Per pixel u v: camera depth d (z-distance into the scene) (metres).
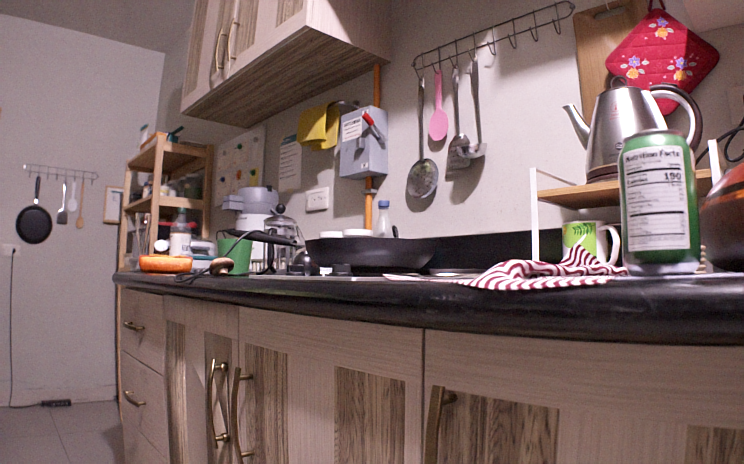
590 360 0.340
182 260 1.209
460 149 1.067
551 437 0.355
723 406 0.262
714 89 0.729
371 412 0.510
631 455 0.305
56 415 2.234
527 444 0.370
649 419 0.300
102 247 2.779
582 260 0.724
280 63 1.370
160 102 3.067
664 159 0.322
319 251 0.769
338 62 1.371
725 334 0.253
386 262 0.750
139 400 1.163
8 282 2.333
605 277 0.345
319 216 1.561
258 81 1.501
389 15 1.379
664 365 0.298
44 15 2.433
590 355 0.341
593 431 0.330
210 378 0.746
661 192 0.321
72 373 2.554
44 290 2.489
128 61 2.955
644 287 0.298
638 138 0.341
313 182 1.603
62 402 2.410
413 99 1.293
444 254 1.145
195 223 2.240
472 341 0.424
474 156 1.066
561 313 0.336
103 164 2.815
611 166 0.709
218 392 0.791
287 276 0.723
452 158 1.158
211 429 0.735
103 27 2.688
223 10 1.583
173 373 0.965
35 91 2.497
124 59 2.934
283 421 0.636
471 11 1.164
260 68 1.401
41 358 2.428
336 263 0.765
